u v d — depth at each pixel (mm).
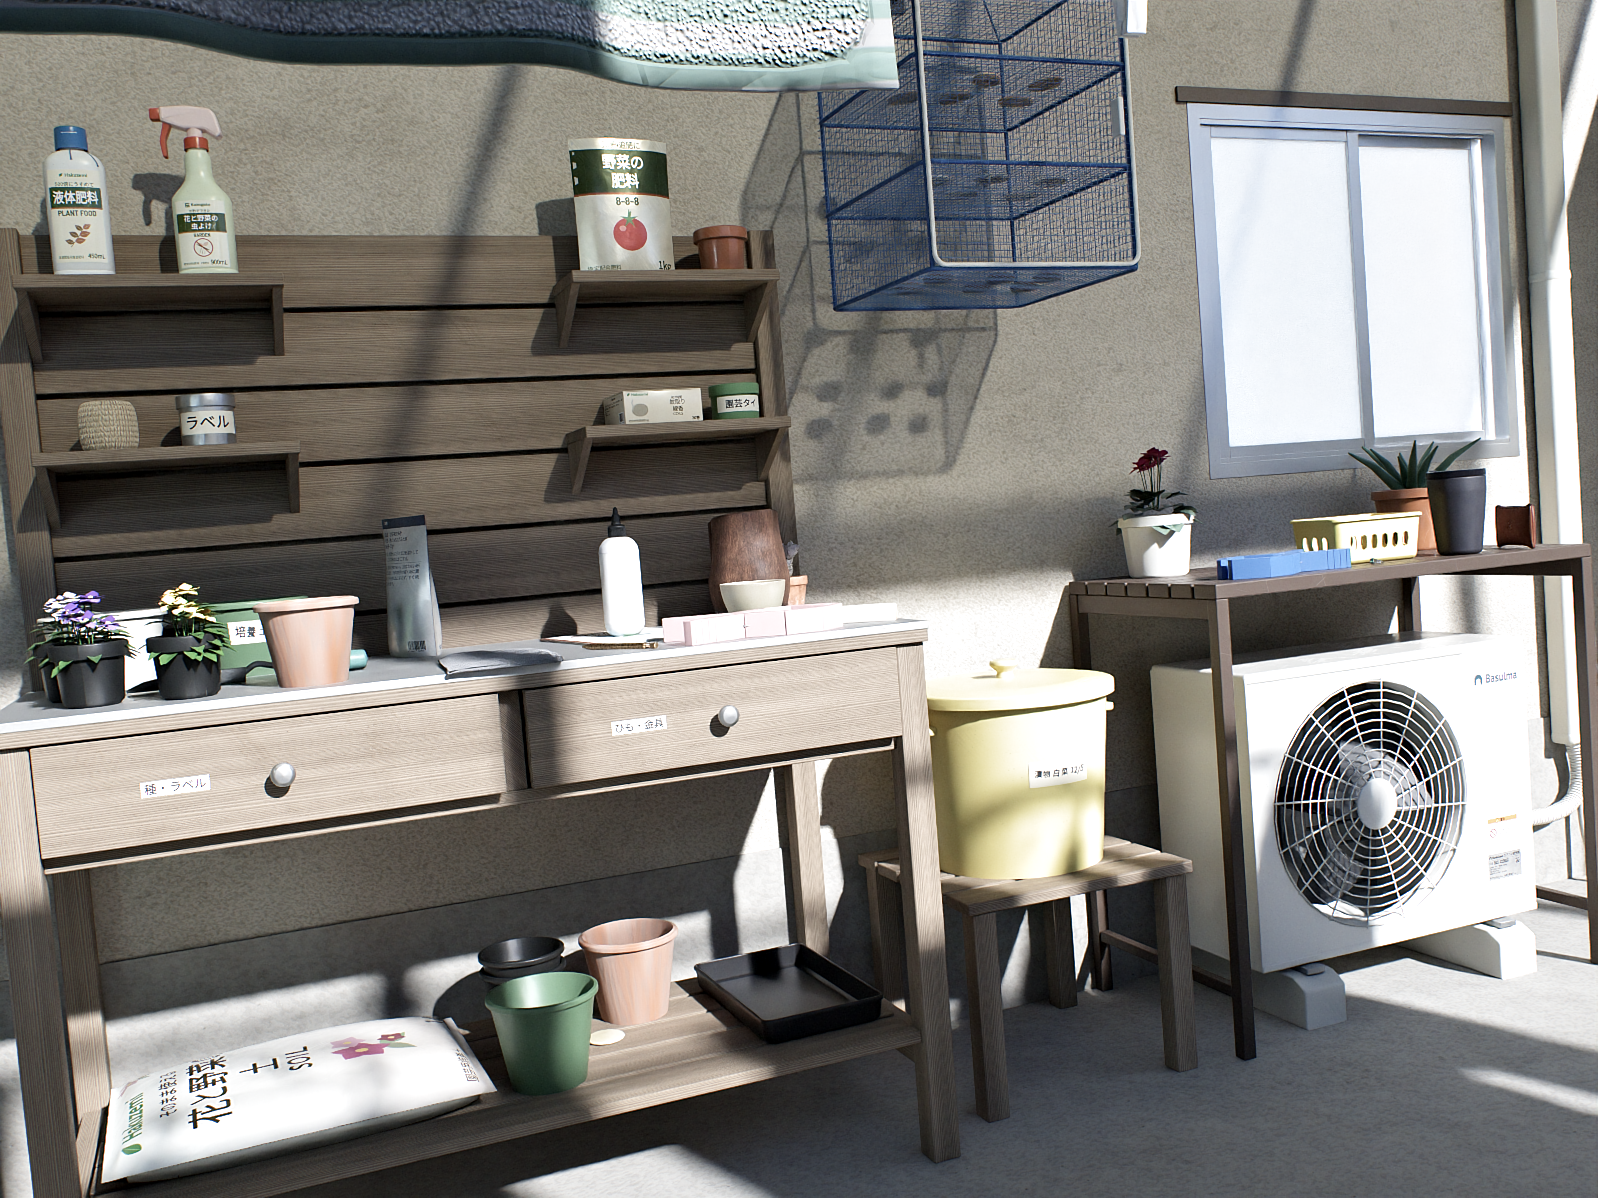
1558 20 3197
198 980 2170
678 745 1919
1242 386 2909
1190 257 2836
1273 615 2933
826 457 2549
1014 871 2306
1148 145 2792
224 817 1707
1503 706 2693
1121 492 2786
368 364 2213
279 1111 1822
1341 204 2995
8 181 2057
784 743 1977
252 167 2179
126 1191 1755
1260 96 2883
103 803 1657
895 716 2040
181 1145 1768
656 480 2392
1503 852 2700
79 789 1647
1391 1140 2050
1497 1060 2296
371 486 2219
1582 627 2652
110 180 2106
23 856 1632
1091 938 2776
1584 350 3250
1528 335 3184
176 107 2030
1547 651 3212
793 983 2331
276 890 2215
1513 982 2636
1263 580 2365
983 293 2442
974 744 2294
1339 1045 2407
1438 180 3130
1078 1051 2471
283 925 2220
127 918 2137
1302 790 2694
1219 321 2874
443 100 2284
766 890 2517
